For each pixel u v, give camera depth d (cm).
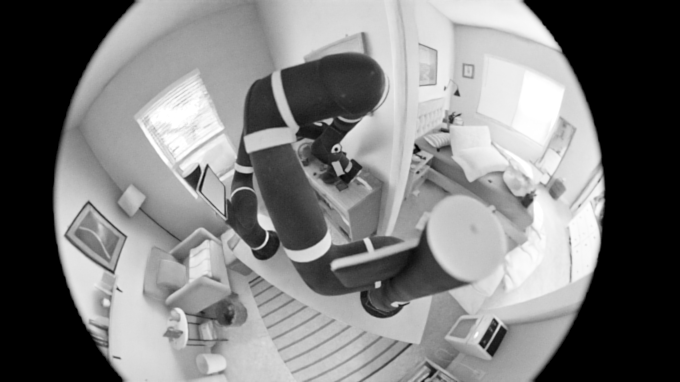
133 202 72.5
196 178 38.7
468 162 127.6
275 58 111.8
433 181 172.0
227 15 54.5
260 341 92.8
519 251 69.9
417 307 44.1
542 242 53.2
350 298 54.2
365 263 13.7
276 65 120.4
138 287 50.1
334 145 56.8
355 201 90.7
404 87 46.3
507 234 97.9
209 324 89.8
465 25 80.8
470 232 7.9
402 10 21.6
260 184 21.2
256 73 118.9
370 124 78.8
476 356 30.0
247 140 18.2
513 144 149.2
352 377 62.6
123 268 42.2
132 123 54.6
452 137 141.6
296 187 22.6
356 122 33.1
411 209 165.4
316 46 65.2
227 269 155.6
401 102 52.2
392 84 50.6
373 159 96.0
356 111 19.6
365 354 76.4
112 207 49.2
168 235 135.9
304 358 80.1
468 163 128.0
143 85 44.6
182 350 49.0
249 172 67.5
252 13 66.5
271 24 73.2
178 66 61.9
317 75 14.8
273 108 16.6
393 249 13.8
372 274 16.7
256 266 72.5
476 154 120.2
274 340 93.6
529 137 108.0
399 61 39.1
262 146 18.3
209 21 48.8
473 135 130.6
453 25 99.5
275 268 70.3
